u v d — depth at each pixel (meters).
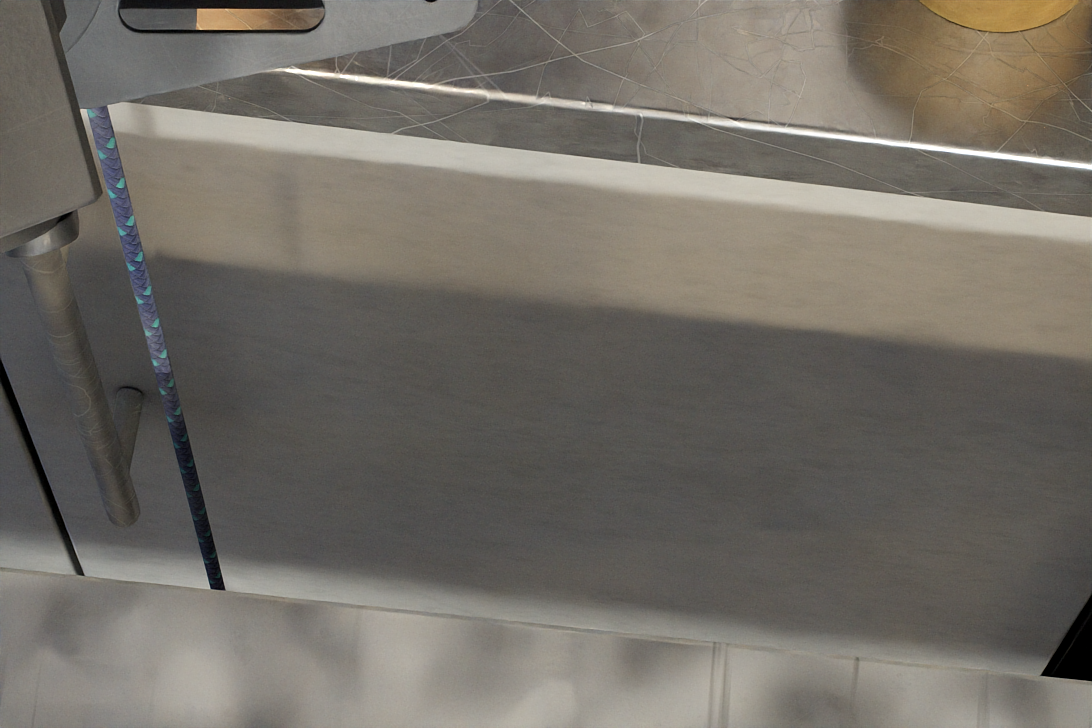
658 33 0.745
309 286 0.910
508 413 0.989
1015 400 0.927
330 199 0.850
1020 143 0.736
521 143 0.758
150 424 1.040
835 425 0.964
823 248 0.841
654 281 0.876
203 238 0.886
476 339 0.933
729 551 1.091
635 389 0.956
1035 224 0.810
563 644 0.674
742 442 0.988
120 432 1.001
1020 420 0.941
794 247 0.842
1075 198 0.750
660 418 0.977
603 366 0.941
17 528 1.167
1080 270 0.834
